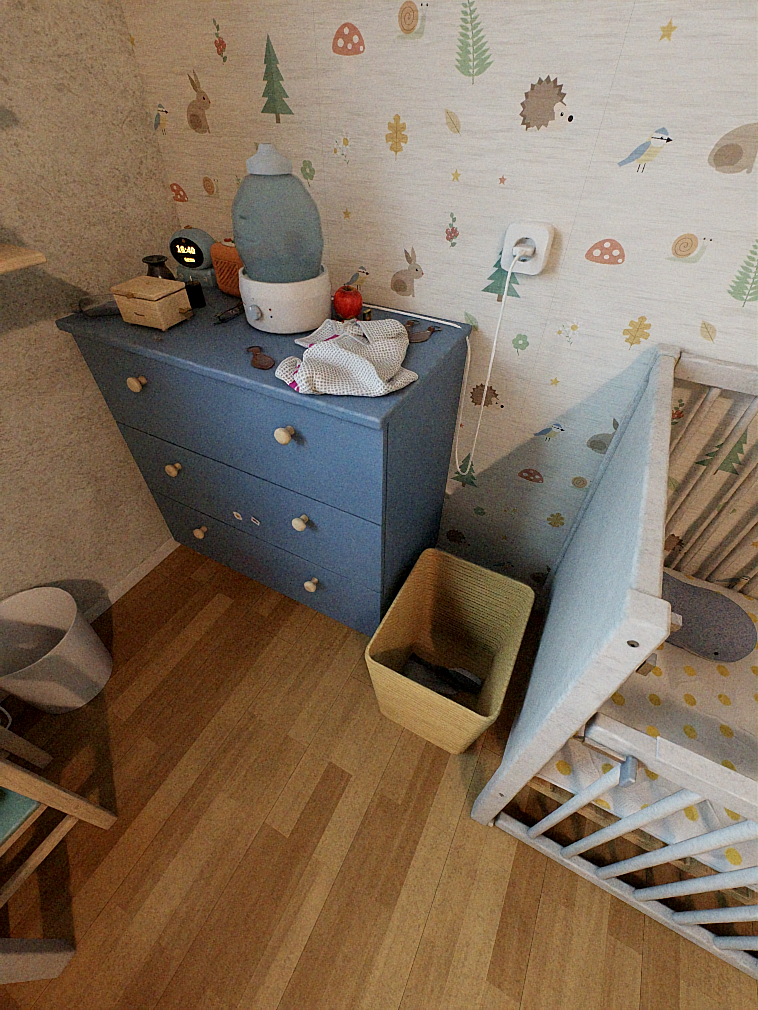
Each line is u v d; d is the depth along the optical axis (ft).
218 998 2.576
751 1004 2.599
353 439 2.443
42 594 3.638
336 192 3.024
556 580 3.731
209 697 3.841
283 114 2.871
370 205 2.972
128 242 3.471
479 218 2.717
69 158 2.946
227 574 4.811
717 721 2.586
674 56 1.962
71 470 3.675
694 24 1.883
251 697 3.848
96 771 3.411
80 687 3.621
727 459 2.918
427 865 3.037
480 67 2.284
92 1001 2.558
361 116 2.672
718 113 2.006
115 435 3.928
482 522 4.359
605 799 2.300
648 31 1.953
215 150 3.243
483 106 2.376
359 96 2.613
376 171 2.824
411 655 4.116
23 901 2.863
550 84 2.202
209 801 3.283
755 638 2.637
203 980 2.626
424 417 2.849
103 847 3.073
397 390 2.397
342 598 3.726
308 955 2.710
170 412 3.160
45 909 2.838
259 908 2.861
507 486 3.928
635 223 2.384
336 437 2.498
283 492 3.121
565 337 2.916
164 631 4.295
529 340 3.038
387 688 3.165
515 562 4.496
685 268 2.404
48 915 2.818
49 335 3.192
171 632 4.289
